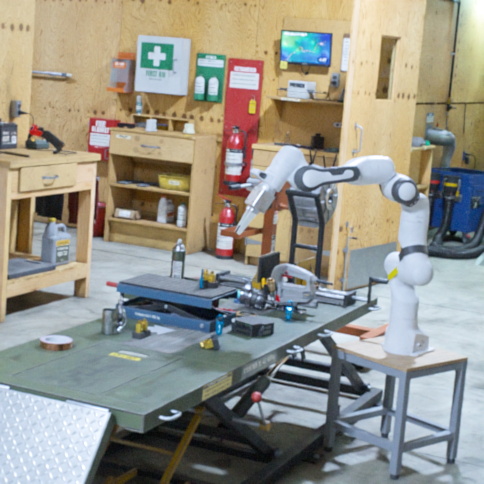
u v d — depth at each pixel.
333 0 8.578
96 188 7.097
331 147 8.424
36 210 7.260
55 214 7.203
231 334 4.180
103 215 9.366
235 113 9.002
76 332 4.029
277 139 8.876
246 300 4.613
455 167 11.134
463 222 10.495
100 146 9.452
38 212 7.255
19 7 6.954
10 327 6.232
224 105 9.048
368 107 7.788
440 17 10.682
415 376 4.356
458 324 7.203
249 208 4.351
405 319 4.502
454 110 11.628
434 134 10.749
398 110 8.161
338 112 8.643
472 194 10.436
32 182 6.380
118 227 9.191
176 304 4.250
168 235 9.007
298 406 5.221
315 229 8.387
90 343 3.895
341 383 5.438
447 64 11.138
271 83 8.860
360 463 4.536
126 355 3.781
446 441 4.893
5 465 3.228
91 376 3.509
